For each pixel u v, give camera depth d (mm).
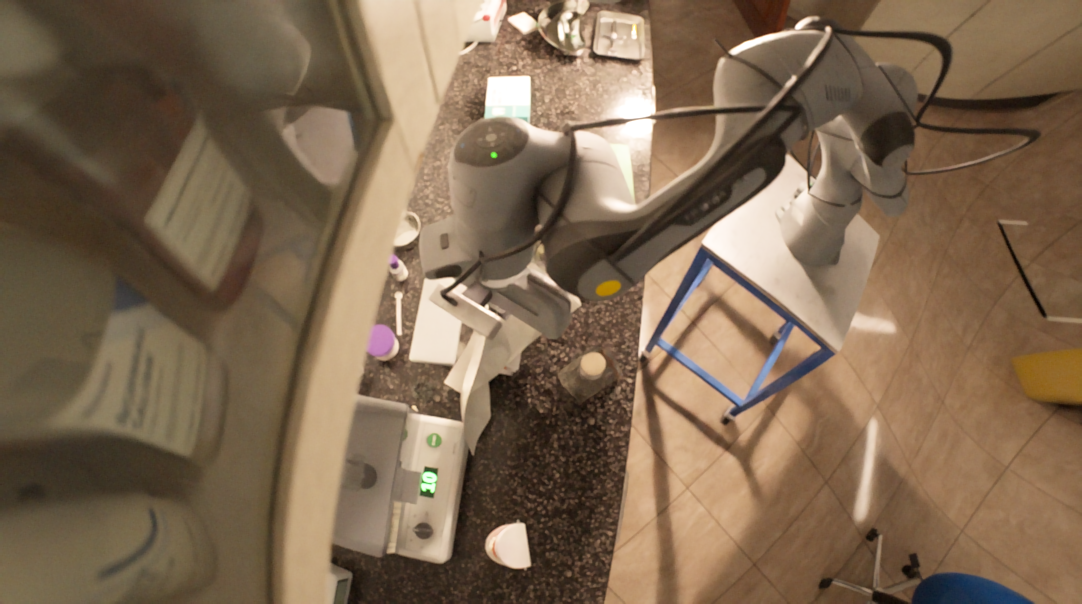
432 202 989
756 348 1782
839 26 423
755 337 1796
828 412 1684
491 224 514
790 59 384
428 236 600
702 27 2425
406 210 984
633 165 1010
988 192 2076
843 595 1393
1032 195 2058
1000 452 1550
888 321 1799
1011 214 2014
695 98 2202
